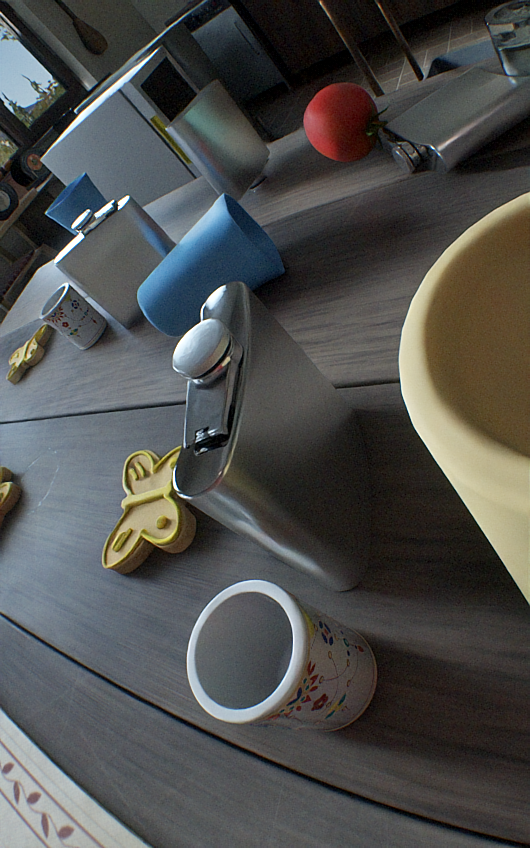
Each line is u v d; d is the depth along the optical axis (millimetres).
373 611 190
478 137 287
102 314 538
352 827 145
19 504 417
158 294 358
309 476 177
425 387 82
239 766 182
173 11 3188
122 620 267
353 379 265
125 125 1493
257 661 178
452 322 92
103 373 451
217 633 164
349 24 2582
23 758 242
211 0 2681
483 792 130
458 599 173
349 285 310
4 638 325
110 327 502
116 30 3081
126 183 1667
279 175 471
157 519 275
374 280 299
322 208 385
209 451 149
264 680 177
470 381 88
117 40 3092
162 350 406
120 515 320
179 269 347
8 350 711
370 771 154
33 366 591
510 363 86
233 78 3172
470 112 293
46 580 331
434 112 328
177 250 355
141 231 398
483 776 133
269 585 154
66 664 273
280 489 161
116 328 491
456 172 311
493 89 299
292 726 148
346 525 193
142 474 308
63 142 1536
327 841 146
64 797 211
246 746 186
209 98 418
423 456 215
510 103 277
